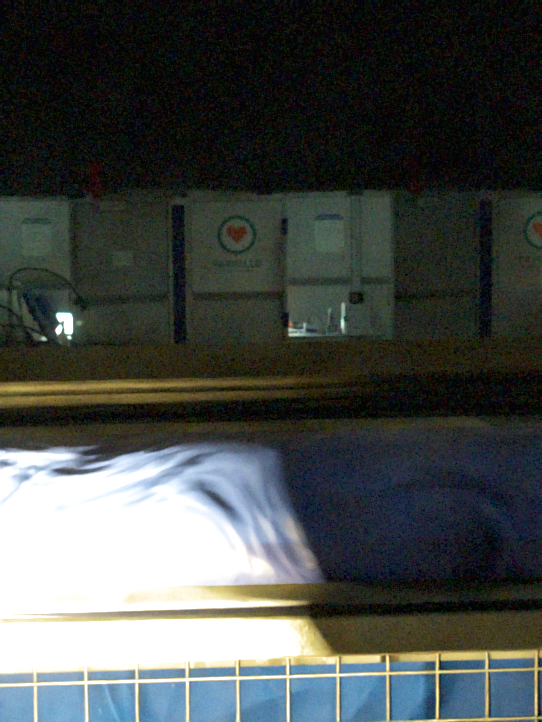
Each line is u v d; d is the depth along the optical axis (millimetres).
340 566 1277
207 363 1540
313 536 1280
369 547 1280
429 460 1306
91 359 1584
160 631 1234
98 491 1281
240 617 1239
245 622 1238
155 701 1992
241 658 1240
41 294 11616
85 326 13074
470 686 2013
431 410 1450
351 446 1315
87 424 1415
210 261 13439
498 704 2019
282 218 13422
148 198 13273
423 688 2010
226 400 1433
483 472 1302
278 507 1283
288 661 1988
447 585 1287
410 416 1444
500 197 13545
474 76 21063
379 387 1447
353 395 1444
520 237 13586
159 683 1989
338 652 1244
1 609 1238
